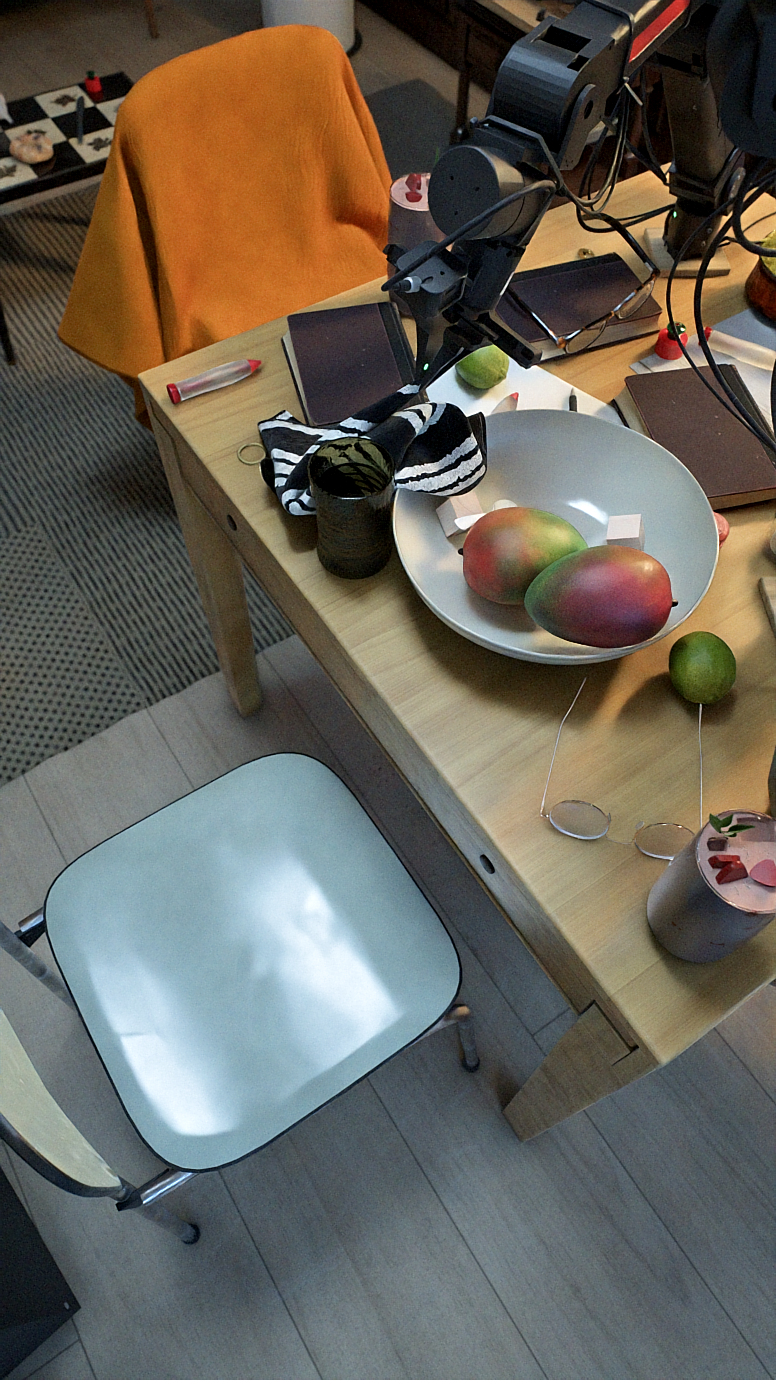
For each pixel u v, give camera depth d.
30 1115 0.627
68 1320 1.176
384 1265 1.210
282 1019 0.934
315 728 1.642
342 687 0.930
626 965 0.683
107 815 1.549
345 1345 1.164
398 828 1.540
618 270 1.091
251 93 1.361
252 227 1.477
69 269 2.346
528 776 0.765
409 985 0.955
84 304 1.416
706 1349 1.164
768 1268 1.211
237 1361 1.154
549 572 0.730
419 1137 1.292
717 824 0.574
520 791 0.758
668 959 0.685
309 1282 1.199
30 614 1.764
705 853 0.587
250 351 1.051
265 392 1.014
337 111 1.411
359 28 3.075
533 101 0.659
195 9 3.142
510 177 0.656
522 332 1.028
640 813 0.748
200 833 1.040
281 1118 0.883
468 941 1.440
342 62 1.408
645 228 1.169
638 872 0.721
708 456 0.925
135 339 1.427
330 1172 1.268
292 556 0.890
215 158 1.384
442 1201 1.250
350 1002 0.943
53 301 2.276
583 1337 1.170
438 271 0.699
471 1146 1.286
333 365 0.996
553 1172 1.269
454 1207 1.246
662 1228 1.235
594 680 0.816
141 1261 1.211
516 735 0.786
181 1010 0.937
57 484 1.946
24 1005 1.383
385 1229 1.232
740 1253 1.220
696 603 0.766
